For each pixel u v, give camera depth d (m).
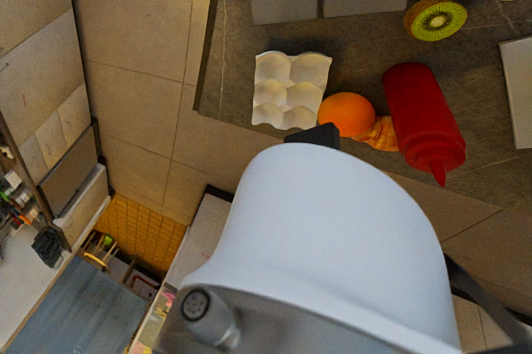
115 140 2.454
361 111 0.324
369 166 0.063
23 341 2.134
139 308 2.153
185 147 1.934
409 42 0.283
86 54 1.994
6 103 1.458
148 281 4.084
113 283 2.368
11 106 1.496
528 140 0.236
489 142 0.271
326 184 0.061
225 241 0.069
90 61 2.015
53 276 2.489
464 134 0.287
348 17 0.315
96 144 2.579
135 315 2.118
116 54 1.810
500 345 0.861
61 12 1.591
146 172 2.459
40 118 1.740
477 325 0.943
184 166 2.069
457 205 0.937
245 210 0.070
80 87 2.018
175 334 0.057
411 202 0.057
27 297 2.380
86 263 2.563
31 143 1.743
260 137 1.470
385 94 0.333
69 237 2.503
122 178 2.809
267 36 0.404
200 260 1.595
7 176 1.852
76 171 2.369
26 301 2.354
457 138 0.205
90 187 2.519
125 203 3.139
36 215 2.105
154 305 1.975
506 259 0.886
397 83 0.285
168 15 1.396
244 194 0.076
